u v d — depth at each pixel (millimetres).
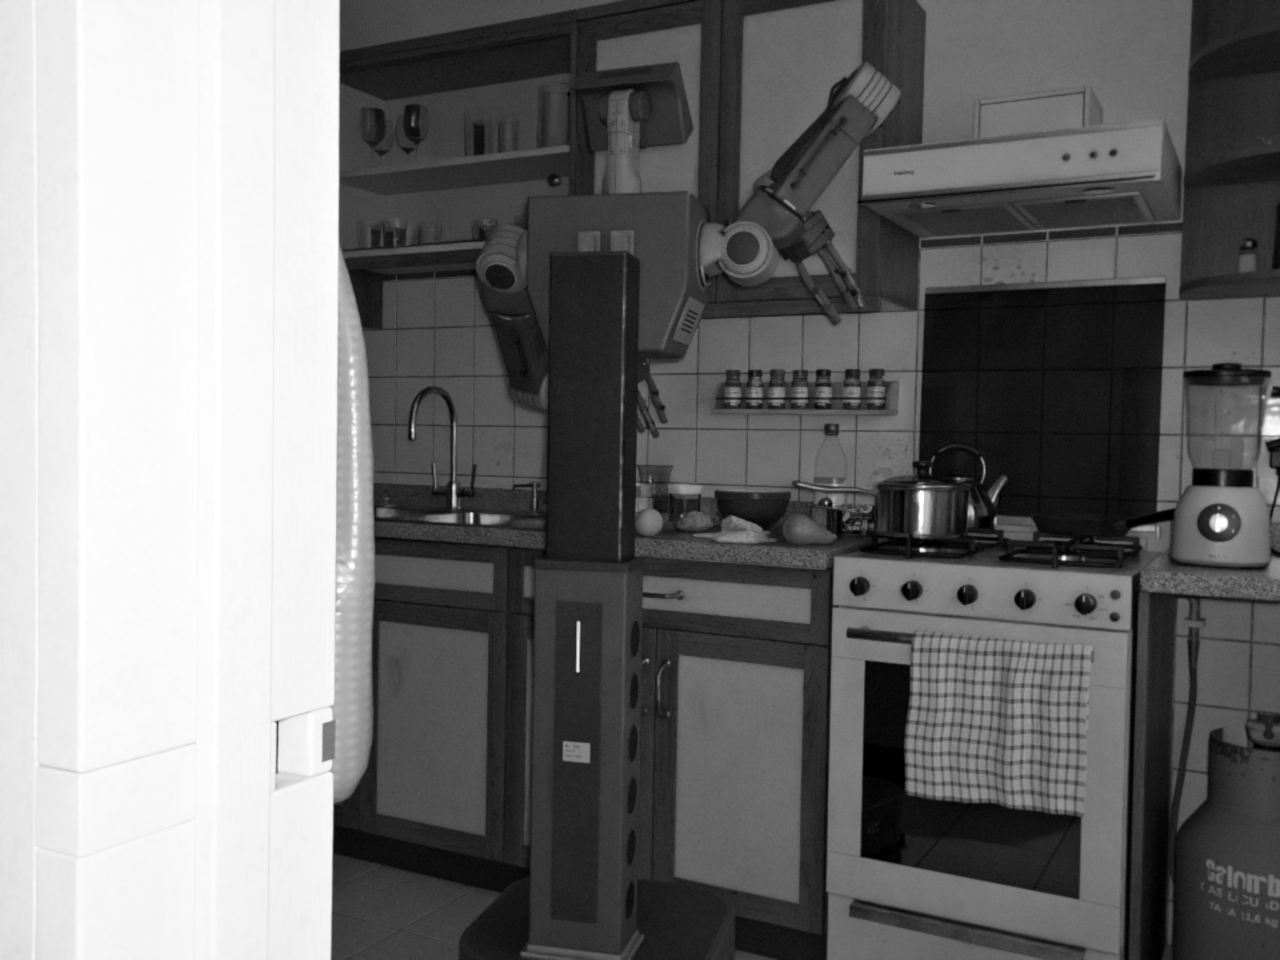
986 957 2292
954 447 2710
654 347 2019
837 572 2411
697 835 2602
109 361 433
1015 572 2244
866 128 2030
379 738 3025
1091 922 2190
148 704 452
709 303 2857
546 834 1968
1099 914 2183
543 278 2066
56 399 429
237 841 478
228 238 463
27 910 443
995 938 2250
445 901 2866
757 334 3145
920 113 2899
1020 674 2169
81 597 426
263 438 482
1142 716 2161
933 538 2568
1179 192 2611
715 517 3077
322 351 527
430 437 3671
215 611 465
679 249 2003
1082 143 2316
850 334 3024
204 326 464
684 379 3250
